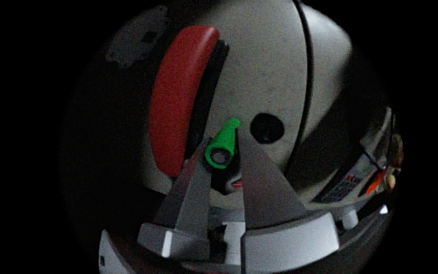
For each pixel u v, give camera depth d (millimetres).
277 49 53
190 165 58
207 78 77
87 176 277
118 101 101
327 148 101
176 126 62
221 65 69
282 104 87
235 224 388
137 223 870
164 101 52
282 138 109
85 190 230
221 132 68
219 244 1446
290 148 115
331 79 51
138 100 102
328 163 113
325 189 142
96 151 287
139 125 130
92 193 330
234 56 66
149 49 50
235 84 84
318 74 55
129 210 794
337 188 118
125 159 207
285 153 120
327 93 63
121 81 77
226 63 72
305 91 72
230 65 73
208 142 77
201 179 56
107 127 146
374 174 84
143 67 70
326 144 98
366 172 79
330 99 66
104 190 493
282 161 128
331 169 118
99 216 342
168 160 79
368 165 70
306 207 190
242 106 97
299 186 151
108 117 125
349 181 104
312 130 94
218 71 73
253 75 76
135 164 205
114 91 86
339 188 116
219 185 170
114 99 97
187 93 52
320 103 73
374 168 78
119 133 147
